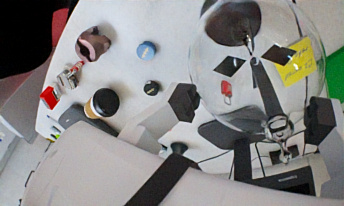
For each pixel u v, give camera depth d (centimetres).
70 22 21.1
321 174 31.2
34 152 167.7
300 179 16.0
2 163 105.9
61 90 37.6
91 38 19.6
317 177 31.8
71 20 20.7
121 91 32.4
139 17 19.4
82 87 34.3
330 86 17.5
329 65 15.1
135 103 34.6
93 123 40.7
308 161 37.7
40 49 42.4
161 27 20.1
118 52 24.8
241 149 33.0
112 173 5.0
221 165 53.0
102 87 32.7
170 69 25.6
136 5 18.1
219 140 37.2
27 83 83.2
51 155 6.8
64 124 48.6
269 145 37.1
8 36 24.1
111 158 5.5
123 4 18.1
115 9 18.8
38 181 5.6
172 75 26.5
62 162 6.5
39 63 45.7
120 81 30.1
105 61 26.8
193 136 40.3
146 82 28.3
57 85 35.7
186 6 17.1
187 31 19.9
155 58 24.4
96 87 33.2
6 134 110.9
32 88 89.2
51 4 33.4
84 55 21.8
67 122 46.1
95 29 20.8
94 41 19.9
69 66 29.5
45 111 53.2
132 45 23.3
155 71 26.5
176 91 8.1
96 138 6.7
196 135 39.6
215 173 61.3
